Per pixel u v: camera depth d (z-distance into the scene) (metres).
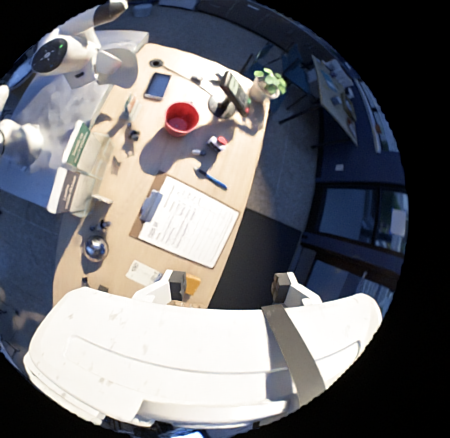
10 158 0.404
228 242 0.659
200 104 0.589
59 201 0.350
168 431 1.285
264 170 1.701
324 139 1.735
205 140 0.607
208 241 0.639
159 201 0.593
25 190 0.513
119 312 0.084
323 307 0.067
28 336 1.356
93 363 0.053
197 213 0.622
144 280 0.614
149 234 0.599
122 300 0.093
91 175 0.548
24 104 0.453
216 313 0.082
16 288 1.314
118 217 0.579
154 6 1.184
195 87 0.578
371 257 0.864
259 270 1.794
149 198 0.578
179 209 0.609
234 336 0.066
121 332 0.071
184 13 1.302
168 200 0.600
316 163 1.850
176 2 1.064
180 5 1.151
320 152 1.802
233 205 0.648
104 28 1.156
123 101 0.538
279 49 1.619
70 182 0.377
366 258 0.924
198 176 0.614
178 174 0.602
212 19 1.386
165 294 0.123
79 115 0.528
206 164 0.615
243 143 0.634
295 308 0.075
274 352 0.053
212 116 0.602
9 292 1.287
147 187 0.587
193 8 1.223
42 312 1.402
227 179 0.635
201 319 0.079
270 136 1.683
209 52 1.463
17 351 1.210
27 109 0.464
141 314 0.083
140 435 0.982
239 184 0.645
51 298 1.419
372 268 0.820
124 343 0.065
